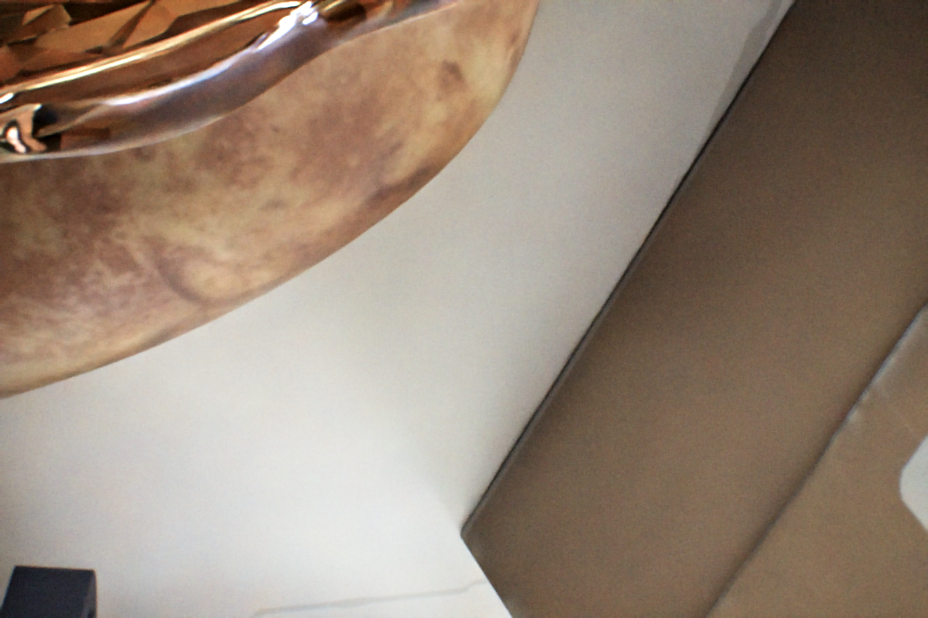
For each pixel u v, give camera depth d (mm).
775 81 336
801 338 327
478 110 247
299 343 335
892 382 308
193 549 353
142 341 246
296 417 344
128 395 327
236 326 328
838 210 324
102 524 341
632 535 347
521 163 332
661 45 330
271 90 231
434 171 250
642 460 347
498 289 346
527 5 248
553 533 360
